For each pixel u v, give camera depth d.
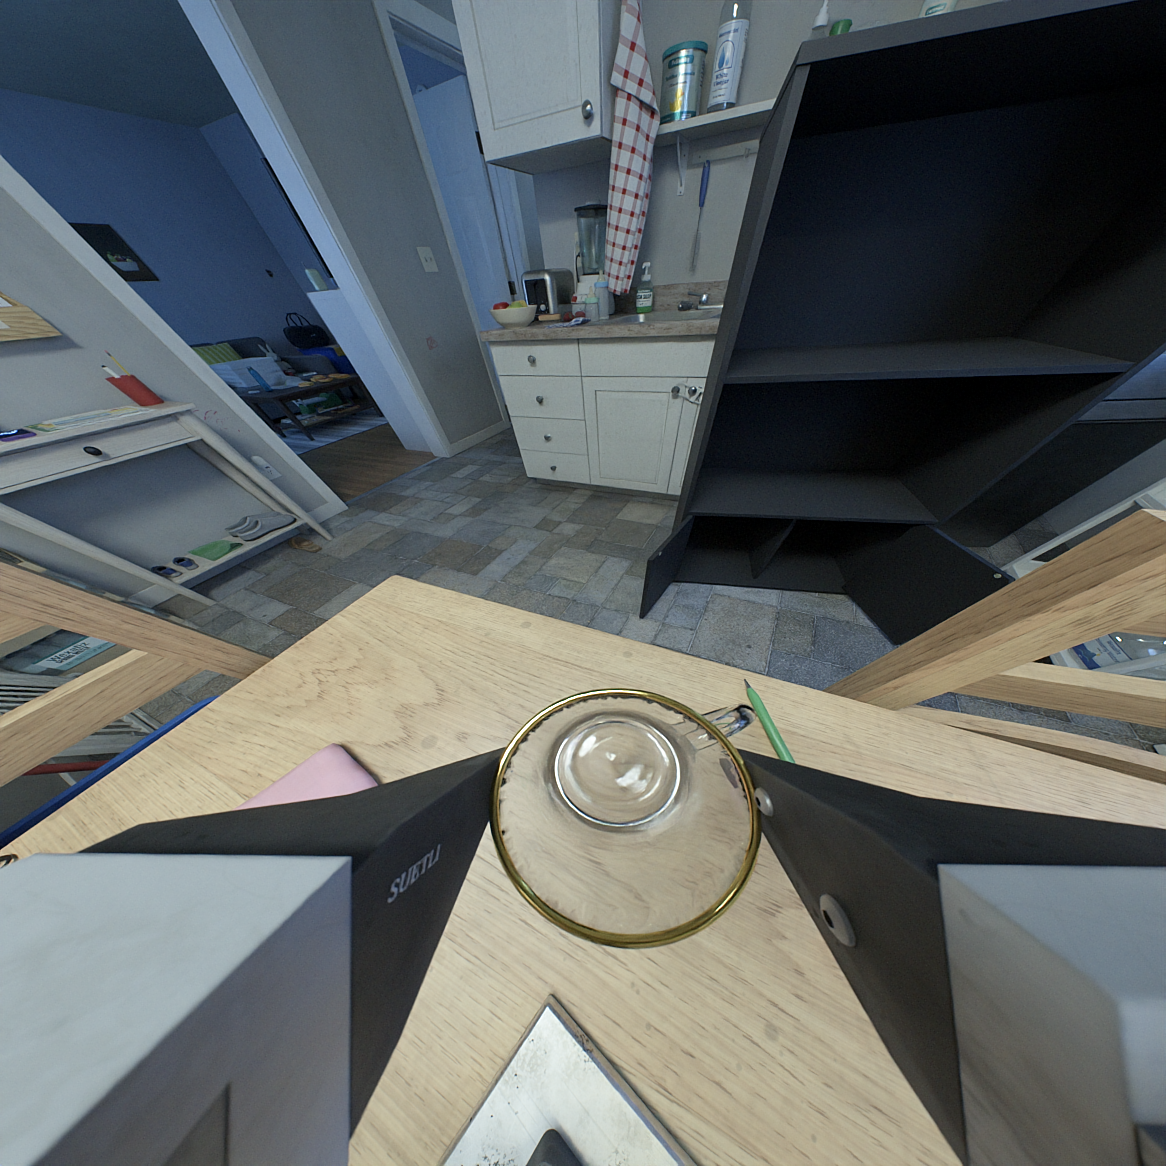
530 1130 0.136
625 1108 0.138
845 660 1.043
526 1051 0.150
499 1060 0.154
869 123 0.556
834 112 0.503
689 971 0.170
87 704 0.265
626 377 1.305
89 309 1.082
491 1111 0.140
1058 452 1.007
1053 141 0.557
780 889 0.190
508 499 1.991
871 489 1.028
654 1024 0.159
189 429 1.200
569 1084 0.143
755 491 1.067
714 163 1.096
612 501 1.889
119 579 1.359
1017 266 0.681
